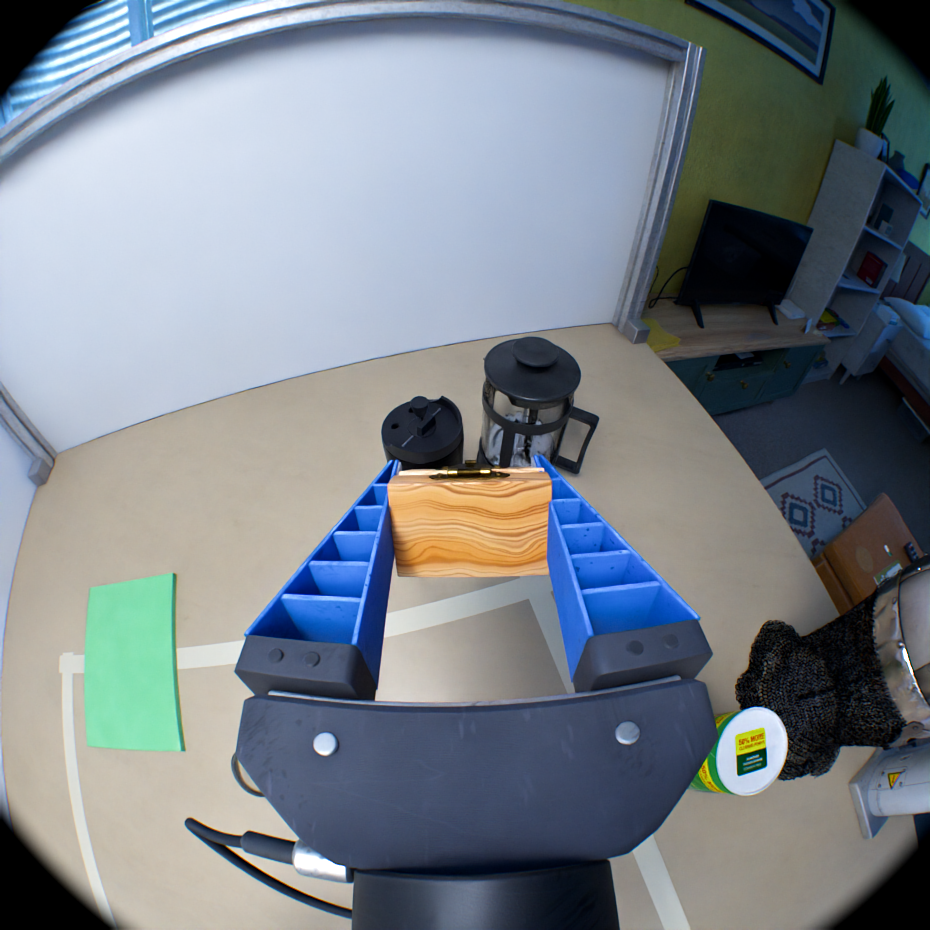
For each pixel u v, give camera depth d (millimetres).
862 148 859
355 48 293
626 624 123
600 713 76
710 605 422
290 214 443
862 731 189
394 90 354
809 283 1463
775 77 737
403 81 347
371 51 303
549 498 151
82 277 356
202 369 569
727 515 503
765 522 495
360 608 108
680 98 389
